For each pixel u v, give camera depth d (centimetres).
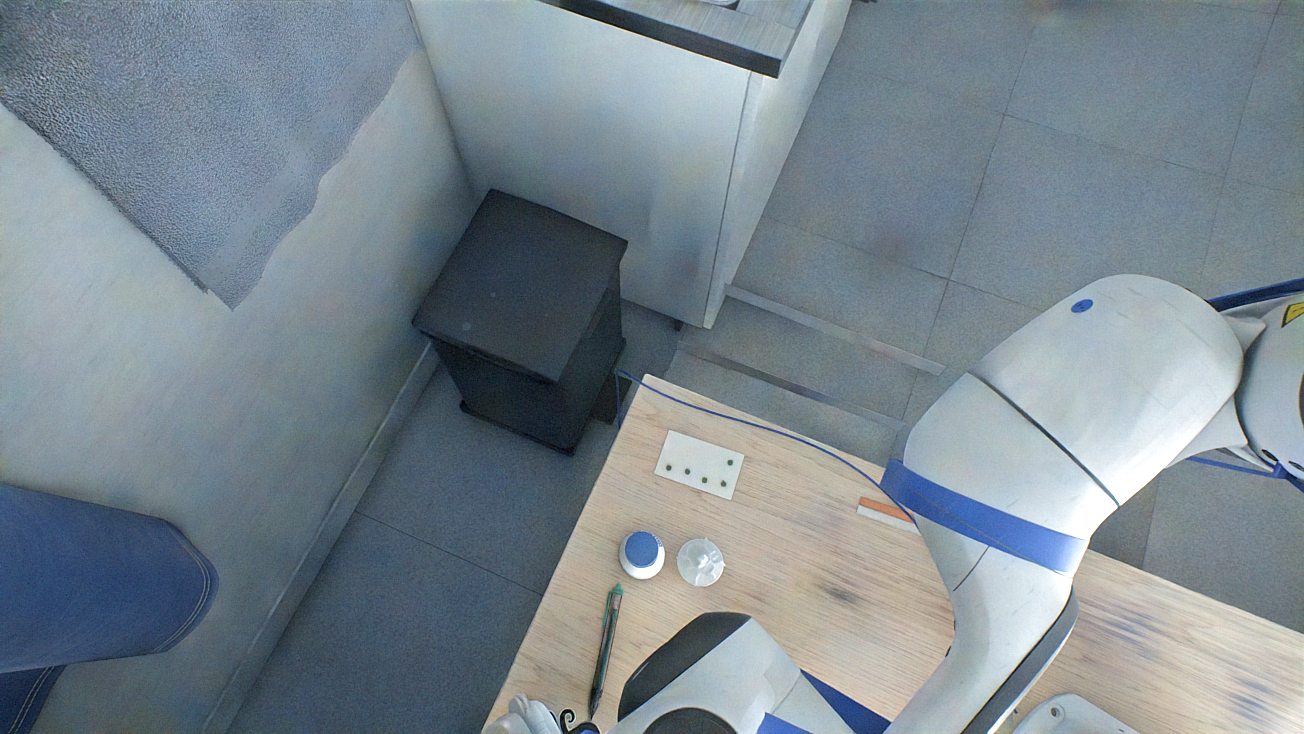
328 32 95.1
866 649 83.0
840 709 56.6
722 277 151.8
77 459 92.9
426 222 149.8
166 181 80.4
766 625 84.0
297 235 115.1
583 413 163.2
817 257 187.4
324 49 95.6
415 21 123.0
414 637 156.7
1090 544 161.6
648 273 160.1
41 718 105.2
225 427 116.3
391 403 165.1
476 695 152.6
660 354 178.6
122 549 87.6
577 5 103.4
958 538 46.3
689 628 53.5
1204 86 203.4
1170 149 196.8
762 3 100.5
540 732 60.0
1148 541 161.7
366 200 128.3
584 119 125.0
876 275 185.3
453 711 151.6
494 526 164.6
